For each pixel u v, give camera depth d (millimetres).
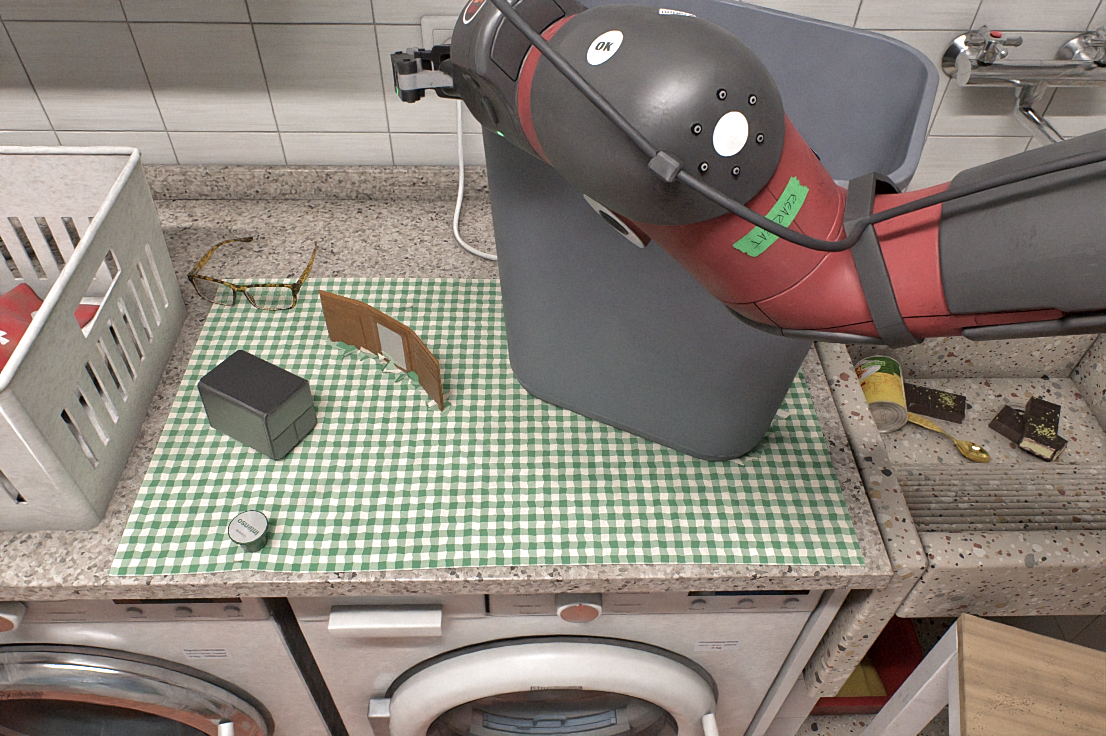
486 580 766
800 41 743
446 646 982
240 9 985
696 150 333
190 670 1033
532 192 683
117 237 811
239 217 1138
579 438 882
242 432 837
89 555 772
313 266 1069
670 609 919
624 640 1003
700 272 408
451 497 826
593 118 347
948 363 1372
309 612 896
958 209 366
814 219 386
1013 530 913
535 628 953
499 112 451
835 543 799
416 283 1050
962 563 813
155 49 1018
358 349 964
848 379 979
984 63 1002
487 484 838
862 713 1491
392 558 777
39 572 759
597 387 839
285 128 1103
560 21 414
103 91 1057
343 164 1146
